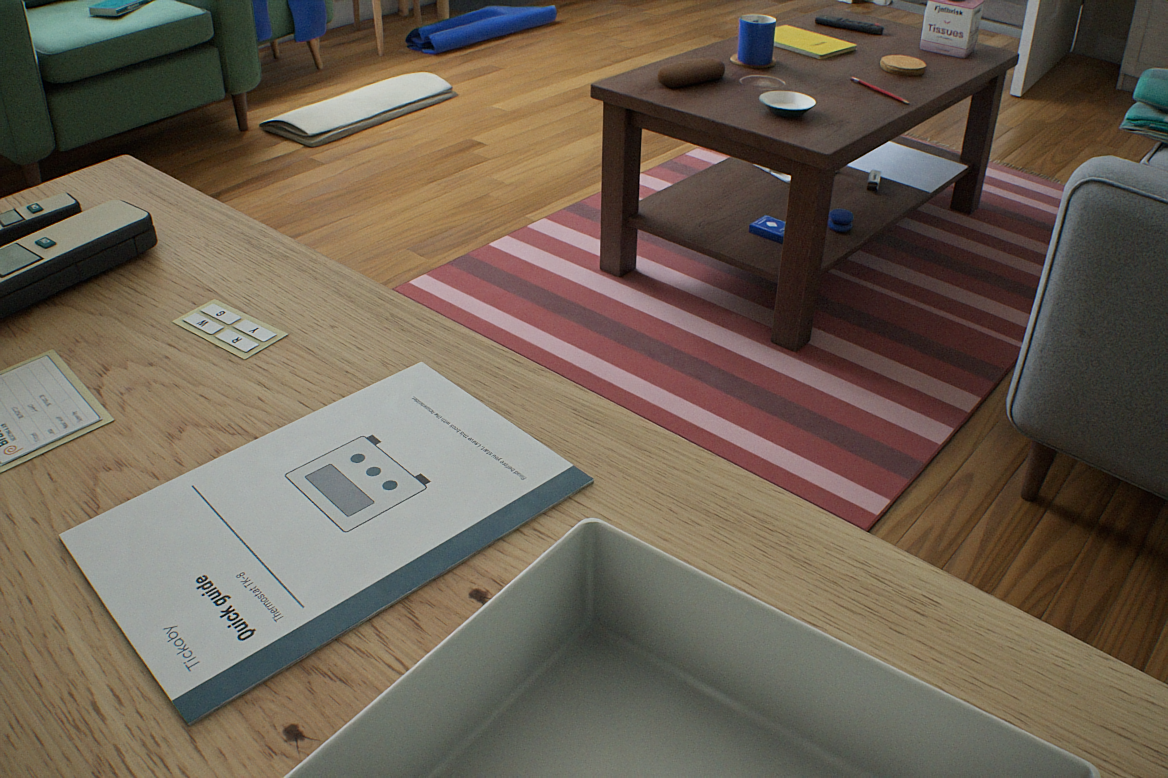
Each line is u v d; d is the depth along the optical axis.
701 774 0.348
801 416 1.802
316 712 0.371
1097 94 3.516
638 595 0.380
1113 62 3.898
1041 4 3.242
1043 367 1.446
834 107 1.919
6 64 2.286
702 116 1.853
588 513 0.468
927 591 0.427
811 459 1.701
